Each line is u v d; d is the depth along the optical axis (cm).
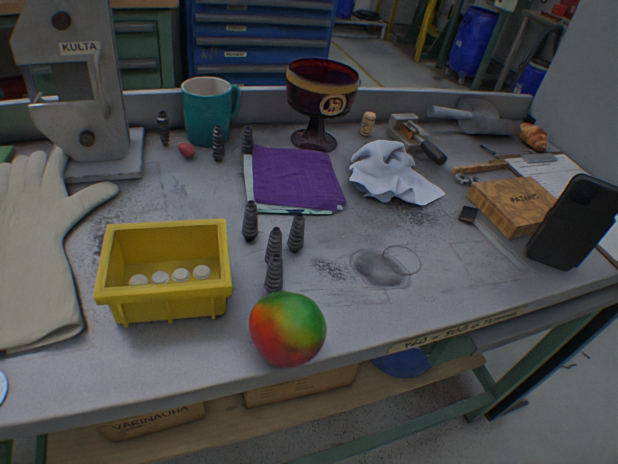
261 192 55.6
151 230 41.0
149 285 35.4
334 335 41.4
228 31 163.6
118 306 35.2
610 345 155.5
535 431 123.2
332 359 39.9
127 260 43.2
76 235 45.9
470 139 82.2
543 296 50.5
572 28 79.5
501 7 303.6
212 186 56.8
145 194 53.4
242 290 43.9
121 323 38.1
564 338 85.4
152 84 156.4
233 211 53.5
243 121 71.3
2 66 183.6
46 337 35.7
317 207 55.8
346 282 47.2
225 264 38.6
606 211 46.8
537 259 55.2
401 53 416.5
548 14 285.4
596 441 122.3
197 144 63.6
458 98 84.3
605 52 73.5
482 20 326.0
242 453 106.9
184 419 88.1
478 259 53.9
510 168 75.0
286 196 56.1
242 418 93.7
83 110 48.8
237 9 158.1
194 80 62.0
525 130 84.5
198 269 44.1
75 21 41.1
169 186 55.4
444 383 132.8
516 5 325.7
